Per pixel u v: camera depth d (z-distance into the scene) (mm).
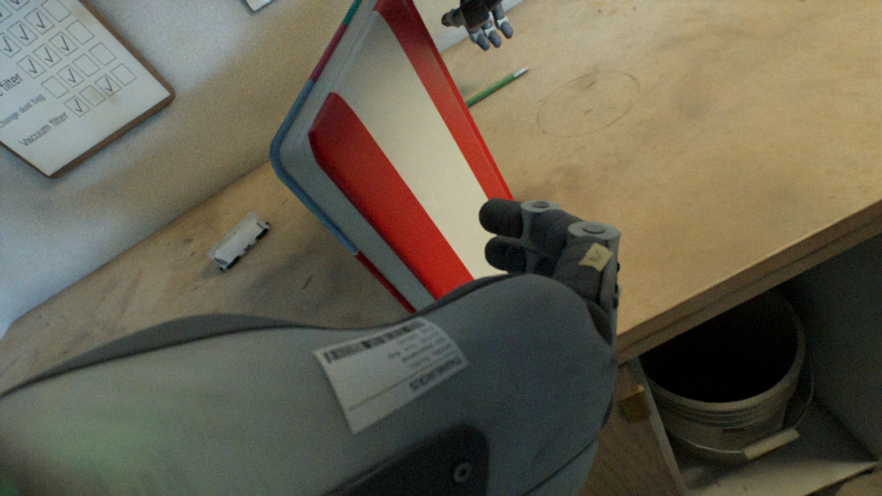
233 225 643
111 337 598
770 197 305
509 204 140
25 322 767
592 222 122
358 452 55
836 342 746
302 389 54
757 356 933
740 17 434
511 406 66
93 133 634
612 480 482
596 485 479
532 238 132
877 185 279
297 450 51
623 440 424
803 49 373
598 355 77
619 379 349
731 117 363
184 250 664
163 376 51
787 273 300
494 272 332
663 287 299
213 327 59
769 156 325
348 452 54
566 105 470
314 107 208
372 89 225
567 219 124
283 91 676
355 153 203
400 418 59
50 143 629
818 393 900
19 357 689
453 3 660
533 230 131
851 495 864
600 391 79
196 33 604
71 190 689
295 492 50
